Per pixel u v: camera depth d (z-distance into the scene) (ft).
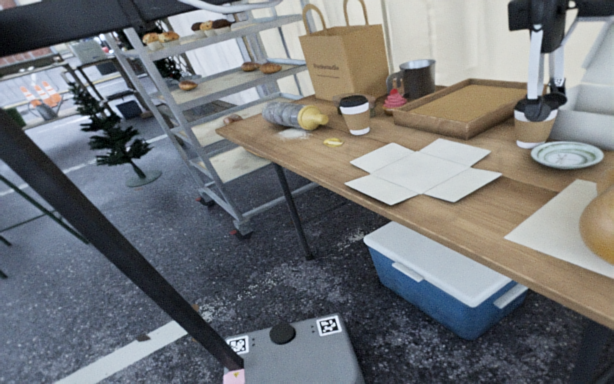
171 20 9.412
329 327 3.360
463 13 3.266
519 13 1.745
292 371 3.046
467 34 3.353
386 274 3.953
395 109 2.817
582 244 1.466
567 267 1.386
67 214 1.808
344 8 3.450
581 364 1.806
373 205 2.019
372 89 3.505
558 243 1.498
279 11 5.502
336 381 2.894
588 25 2.621
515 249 1.519
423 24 3.706
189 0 1.147
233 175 5.375
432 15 3.560
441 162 2.249
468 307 2.973
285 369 3.075
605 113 2.350
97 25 1.176
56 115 12.881
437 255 3.358
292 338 3.323
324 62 3.469
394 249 3.546
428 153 2.381
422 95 3.301
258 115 3.871
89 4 1.135
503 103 2.623
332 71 3.459
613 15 1.519
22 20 1.138
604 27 2.196
